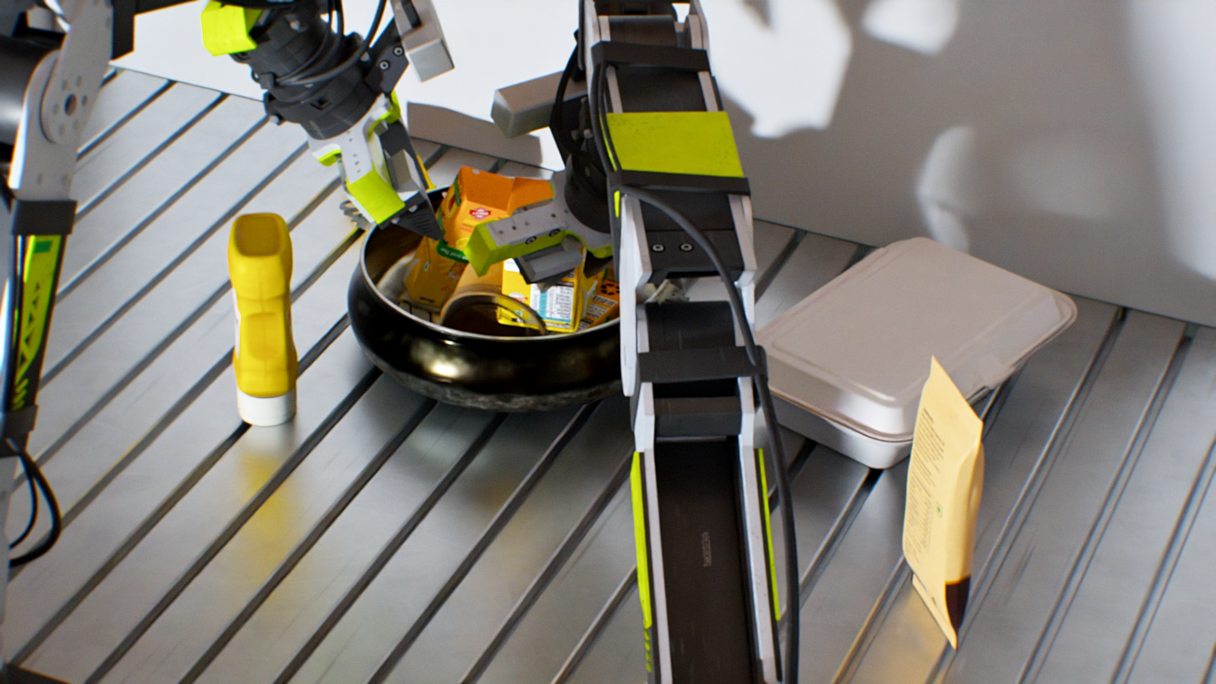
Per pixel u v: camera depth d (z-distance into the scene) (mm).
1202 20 1915
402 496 1826
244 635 1697
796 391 1862
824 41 2047
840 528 1830
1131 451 1917
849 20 2029
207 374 1945
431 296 1979
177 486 1829
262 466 1850
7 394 1439
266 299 1815
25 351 1457
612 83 1562
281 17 1674
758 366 1416
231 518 1800
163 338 1983
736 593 1409
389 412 1910
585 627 1714
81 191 2159
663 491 1437
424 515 1829
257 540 1780
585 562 1771
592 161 1693
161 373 1943
